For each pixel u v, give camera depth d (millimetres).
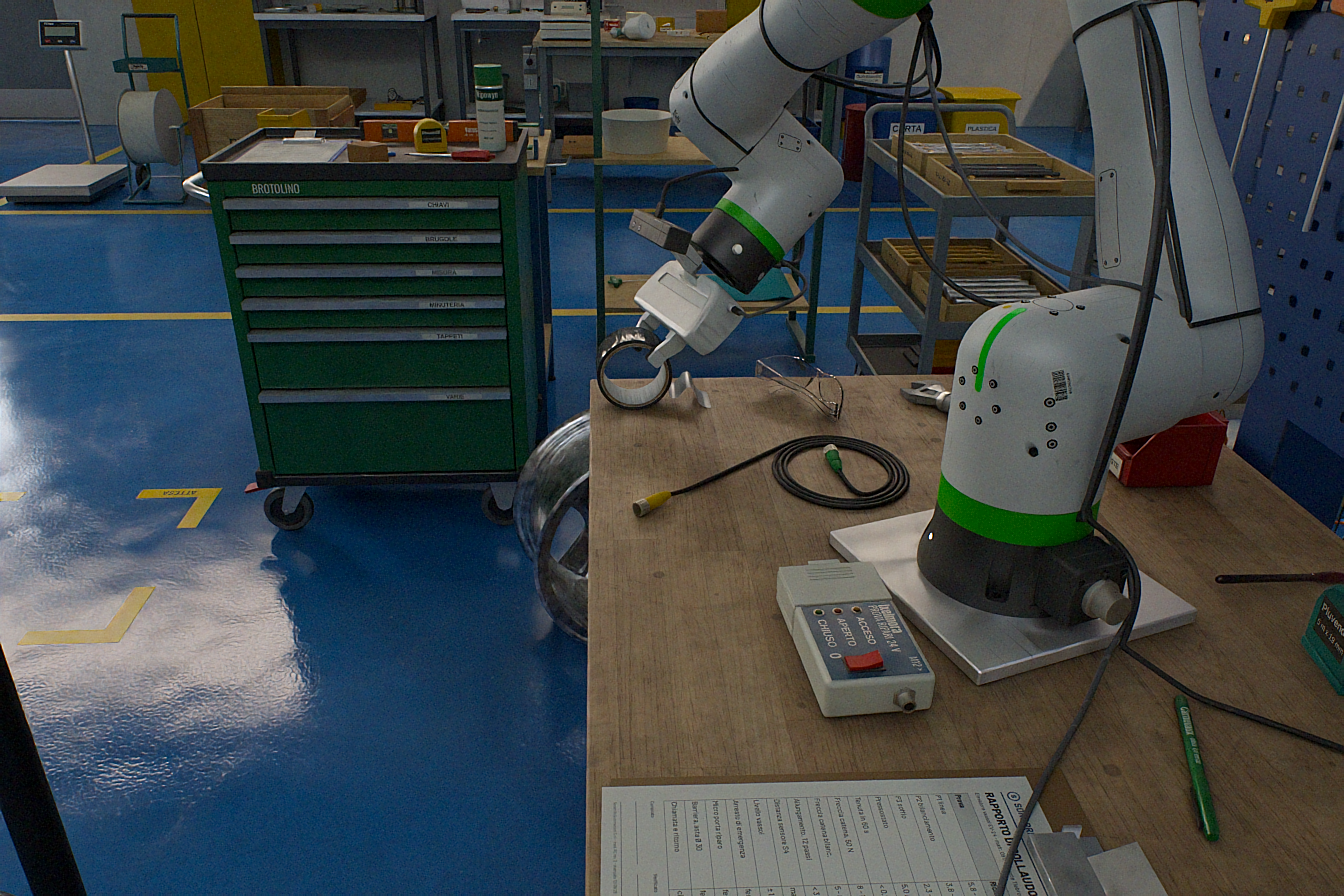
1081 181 2614
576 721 2091
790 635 873
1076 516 849
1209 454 1098
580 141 6528
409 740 2036
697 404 1301
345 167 2285
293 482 2632
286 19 7354
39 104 8445
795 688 811
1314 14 990
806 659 816
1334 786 724
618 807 693
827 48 989
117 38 8080
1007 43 8525
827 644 803
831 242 5406
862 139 6635
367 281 2413
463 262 2634
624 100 8187
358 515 2819
